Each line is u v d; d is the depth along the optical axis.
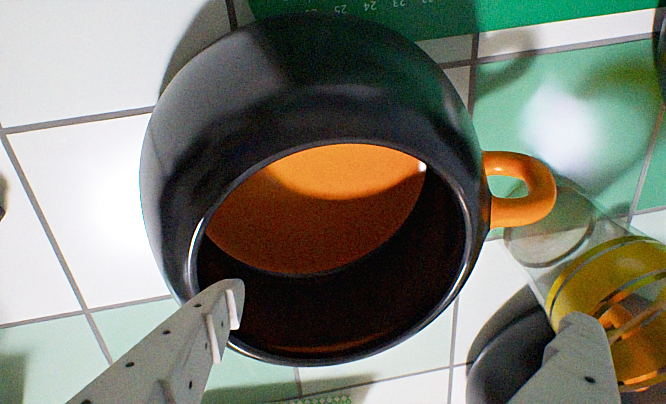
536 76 0.190
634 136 0.212
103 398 0.084
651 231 0.244
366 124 0.119
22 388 0.233
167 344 0.096
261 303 0.186
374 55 0.133
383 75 0.128
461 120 0.140
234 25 0.164
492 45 0.181
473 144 0.140
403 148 0.123
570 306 0.167
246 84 0.126
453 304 0.249
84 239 0.196
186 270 0.132
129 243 0.201
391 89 0.125
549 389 0.080
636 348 0.189
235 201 0.184
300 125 0.117
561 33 0.183
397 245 0.201
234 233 0.192
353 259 0.207
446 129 0.130
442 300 0.156
